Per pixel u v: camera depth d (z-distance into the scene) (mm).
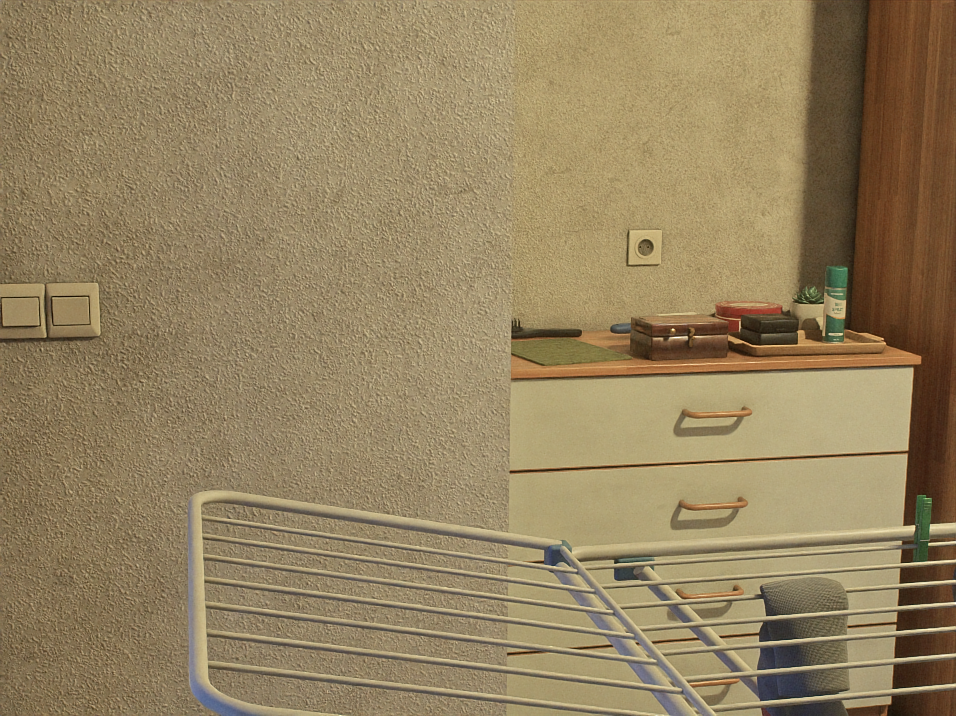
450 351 2084
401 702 2170
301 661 2121
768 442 2686
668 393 2620
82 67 1893
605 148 2969
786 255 3108
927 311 2823
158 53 1912
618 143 2973
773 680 1251
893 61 2927
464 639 986
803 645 1199
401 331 2061
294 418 2049
